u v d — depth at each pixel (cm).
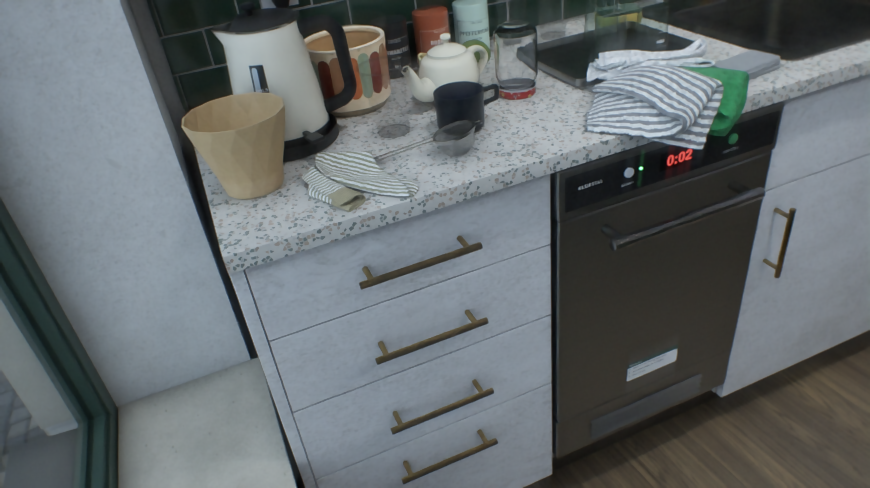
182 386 130.6
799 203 132.6
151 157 107.4
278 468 111.0
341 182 97.1
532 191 103.5
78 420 118.9
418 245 99.9
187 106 133.9
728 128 107.0
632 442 162.8
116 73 99.3
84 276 112.8
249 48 100.2
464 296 108.8
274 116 92.2
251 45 100.0
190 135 91.7
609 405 139.9
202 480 110.7
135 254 114.5
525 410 130.6
